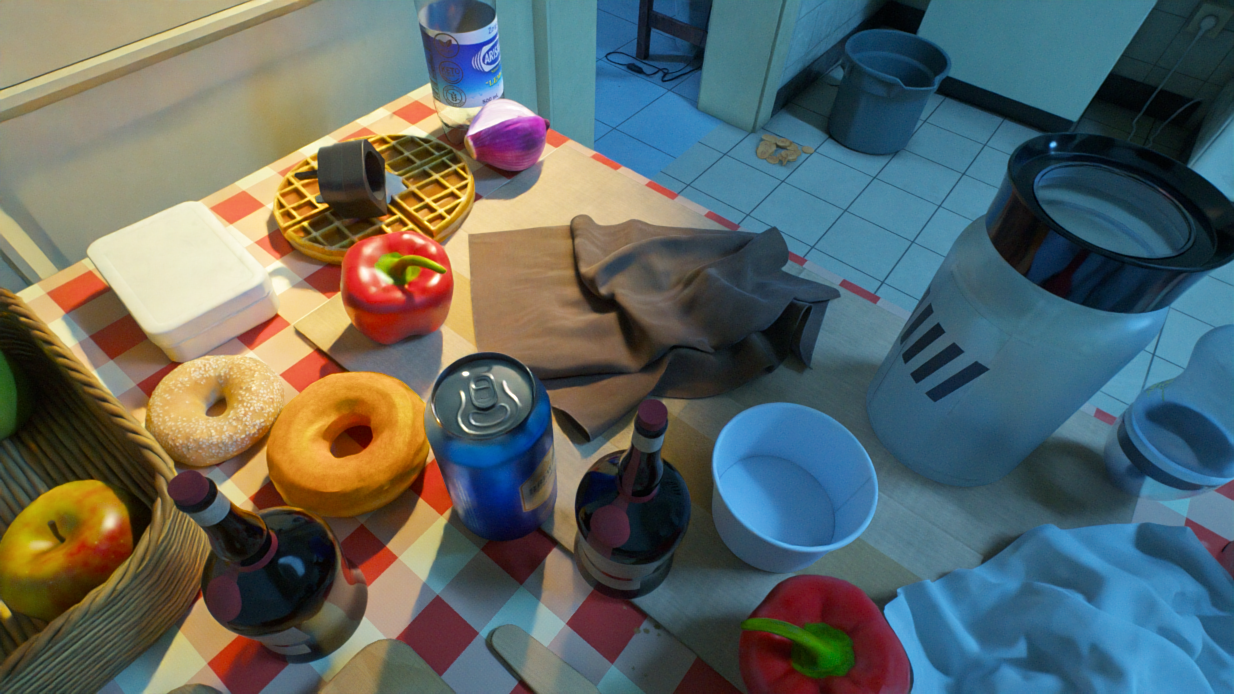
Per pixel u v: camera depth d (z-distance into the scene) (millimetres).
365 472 393
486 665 363
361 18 748
